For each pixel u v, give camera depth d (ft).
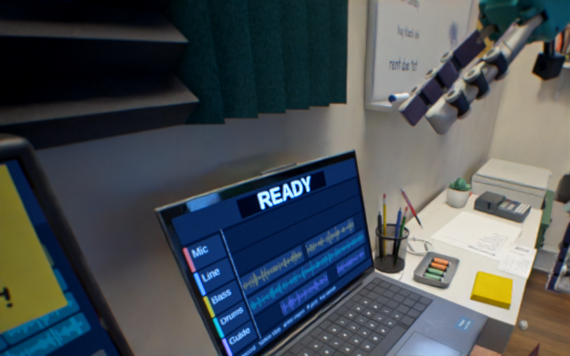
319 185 1.517
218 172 1.353
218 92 1.070
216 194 1.114
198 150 1.237
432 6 2.491
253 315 1.318
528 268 2.864
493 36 1.060
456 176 5.131
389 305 1.743
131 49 0.823
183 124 1.101
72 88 0.774
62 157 0.864
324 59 1.488
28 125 0.683
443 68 1.062
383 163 2.715
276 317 1.420
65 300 0.557
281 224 1.371
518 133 6.708
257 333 1.347
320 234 1.573
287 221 1.395
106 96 0.822
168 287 1.311
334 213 1.633
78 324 0.589
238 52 1.114
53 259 0.523
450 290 2.537
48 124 0.718
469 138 5.141
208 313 1.154
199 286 1.111
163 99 0.932
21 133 0.692
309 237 1.516
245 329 1.295
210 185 1.339
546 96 6.147
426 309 1.737
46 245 0.508
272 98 1.329
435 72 1.074
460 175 5.358
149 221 1.154
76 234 0.956
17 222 0.465
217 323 1.188
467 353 1.493
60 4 0.713
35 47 0.659
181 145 1.169
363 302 1.752
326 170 1.541
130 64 0.872
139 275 1.183
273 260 1.364
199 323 1.518
